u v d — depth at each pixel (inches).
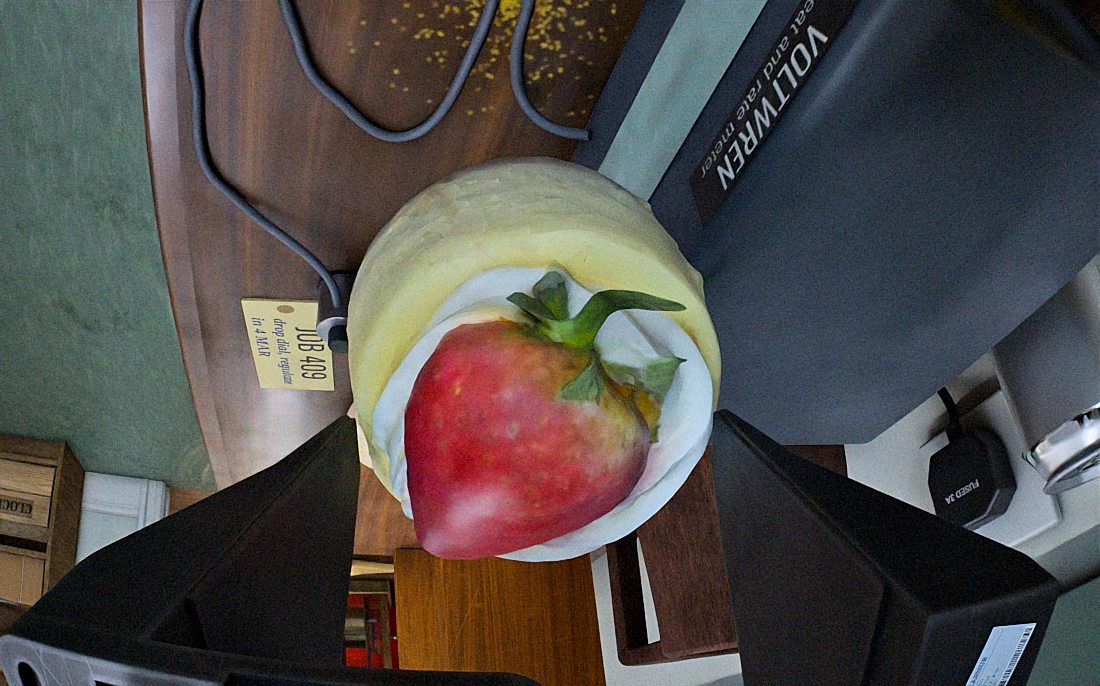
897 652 2.61
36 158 45.28
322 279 12.97
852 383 9.61
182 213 11.10
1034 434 9.15
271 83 9.23
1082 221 6.79
